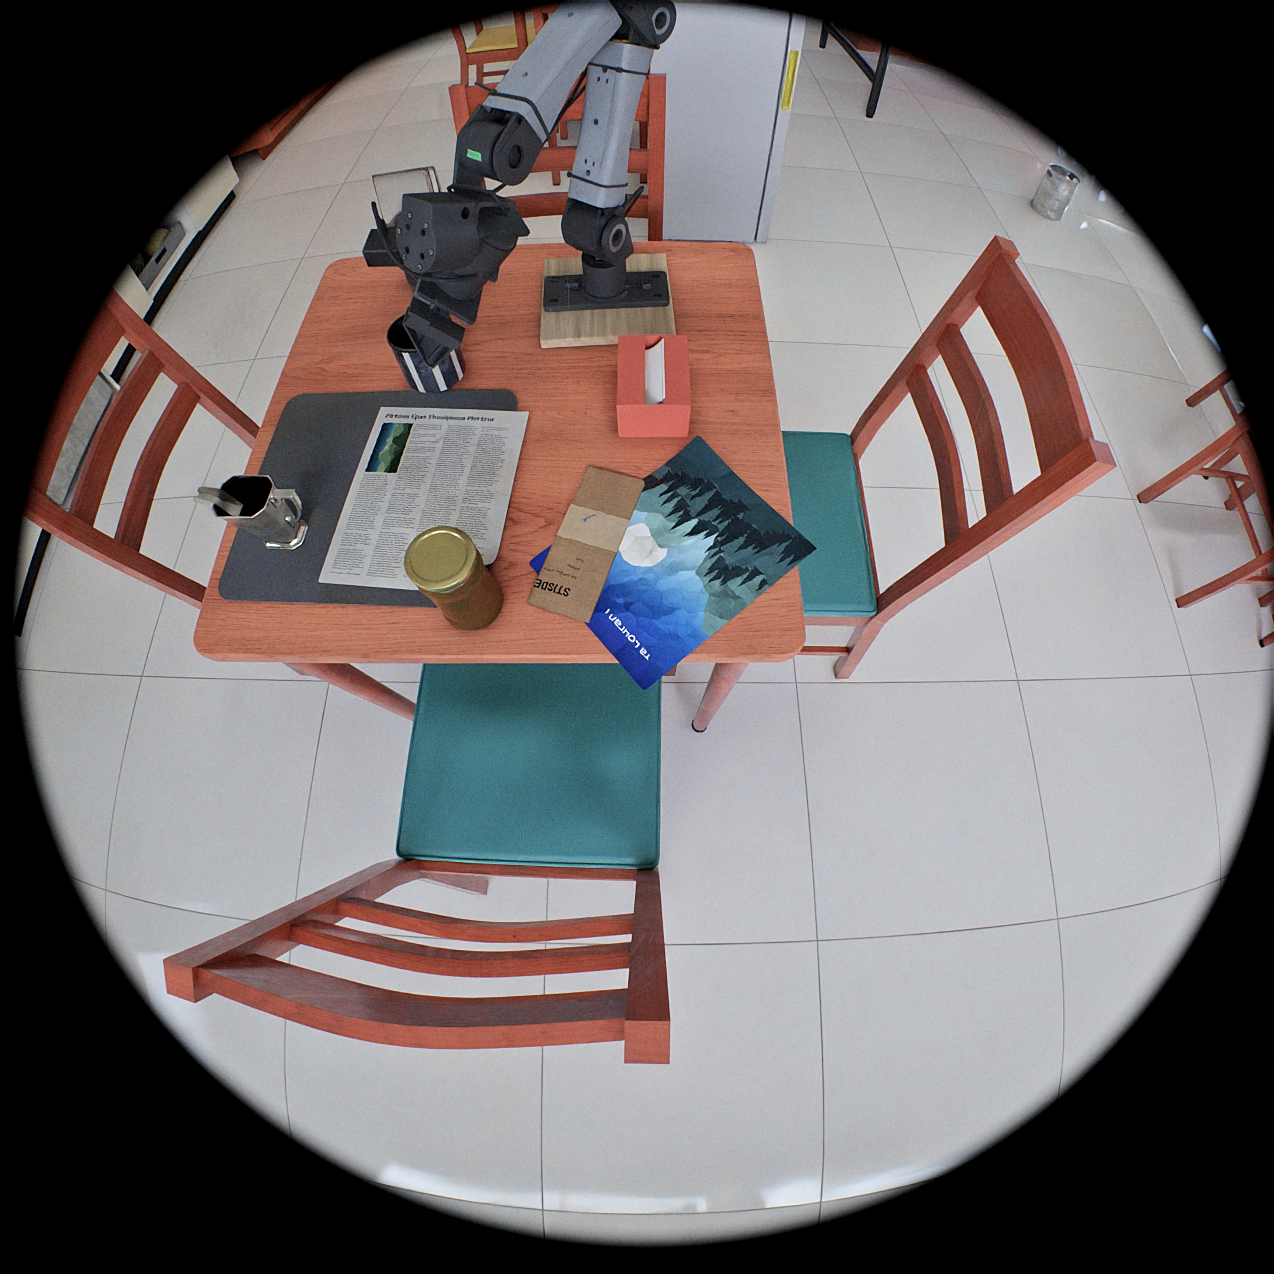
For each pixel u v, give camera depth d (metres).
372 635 0.624
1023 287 0.650
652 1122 1.024
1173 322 1.957
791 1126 1.017
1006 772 1.290
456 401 0.747
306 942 0.494
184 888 1.176
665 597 0.642
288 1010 0.361
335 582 0.645
